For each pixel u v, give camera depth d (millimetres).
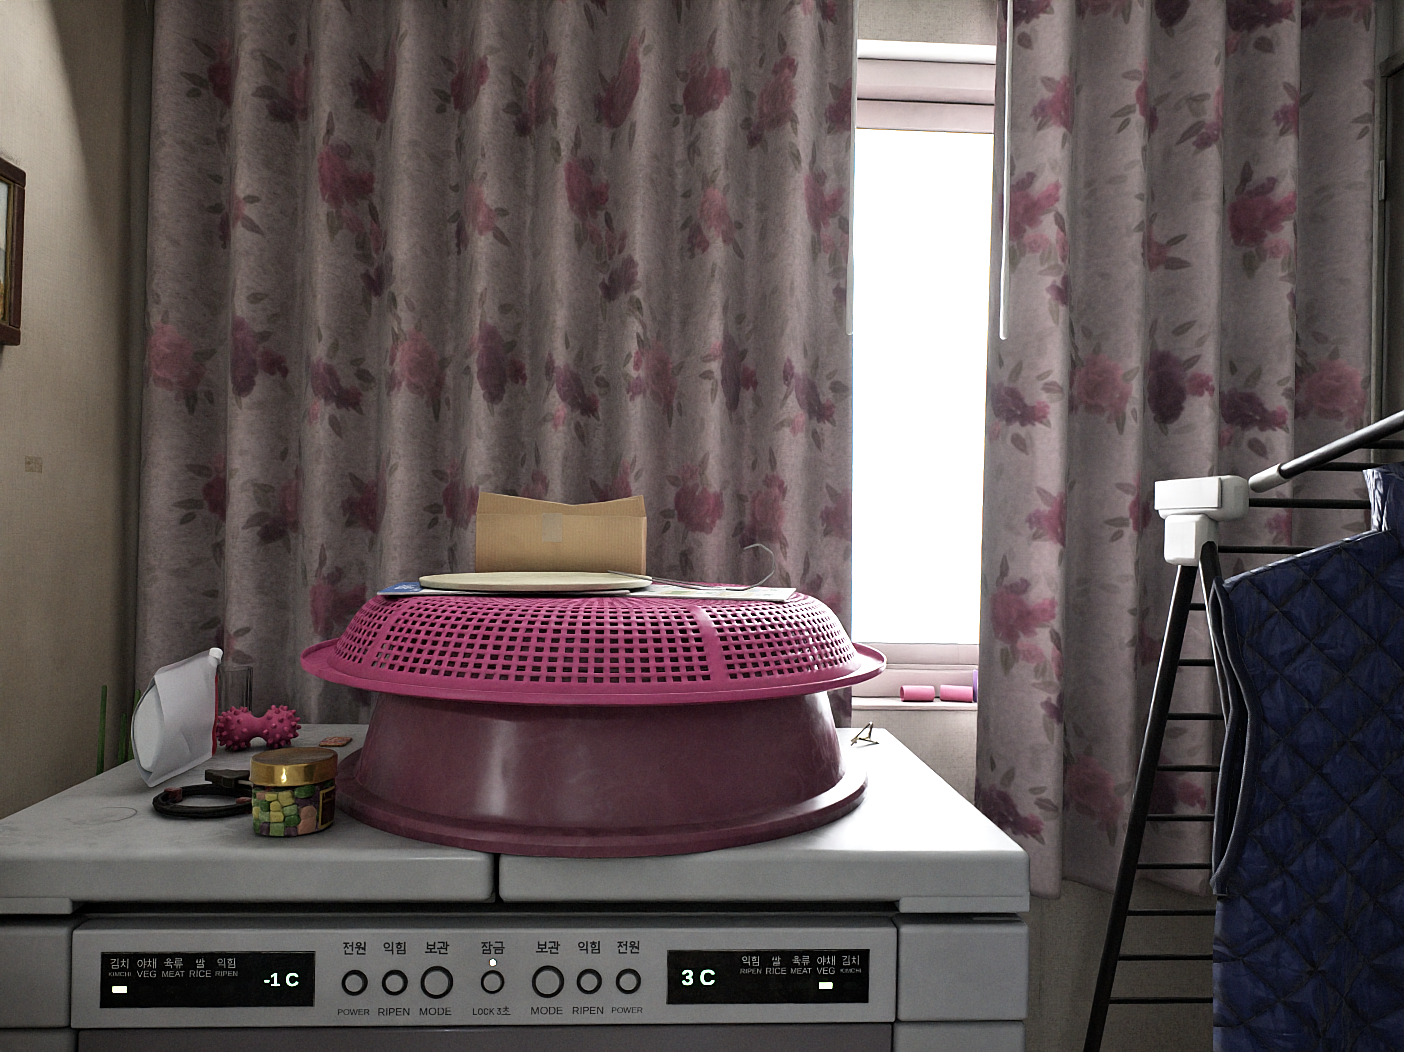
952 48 1891
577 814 1066
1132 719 1777
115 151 1672
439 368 1789
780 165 1768
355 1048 1049
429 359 1765
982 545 1796
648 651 1067
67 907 1023
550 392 1729
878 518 2010
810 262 1785
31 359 1456
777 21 1787
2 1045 1022
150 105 1785
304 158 1787
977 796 1797
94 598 1634
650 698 1011
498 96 1735
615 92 1804
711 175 1744
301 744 1518
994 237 1825
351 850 1043
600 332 1815
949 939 1069
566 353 1729
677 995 1052
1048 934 1880
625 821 1068
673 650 1127
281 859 1034
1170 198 1851
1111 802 1795
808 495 1788
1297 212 1806
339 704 1770
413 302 1725
